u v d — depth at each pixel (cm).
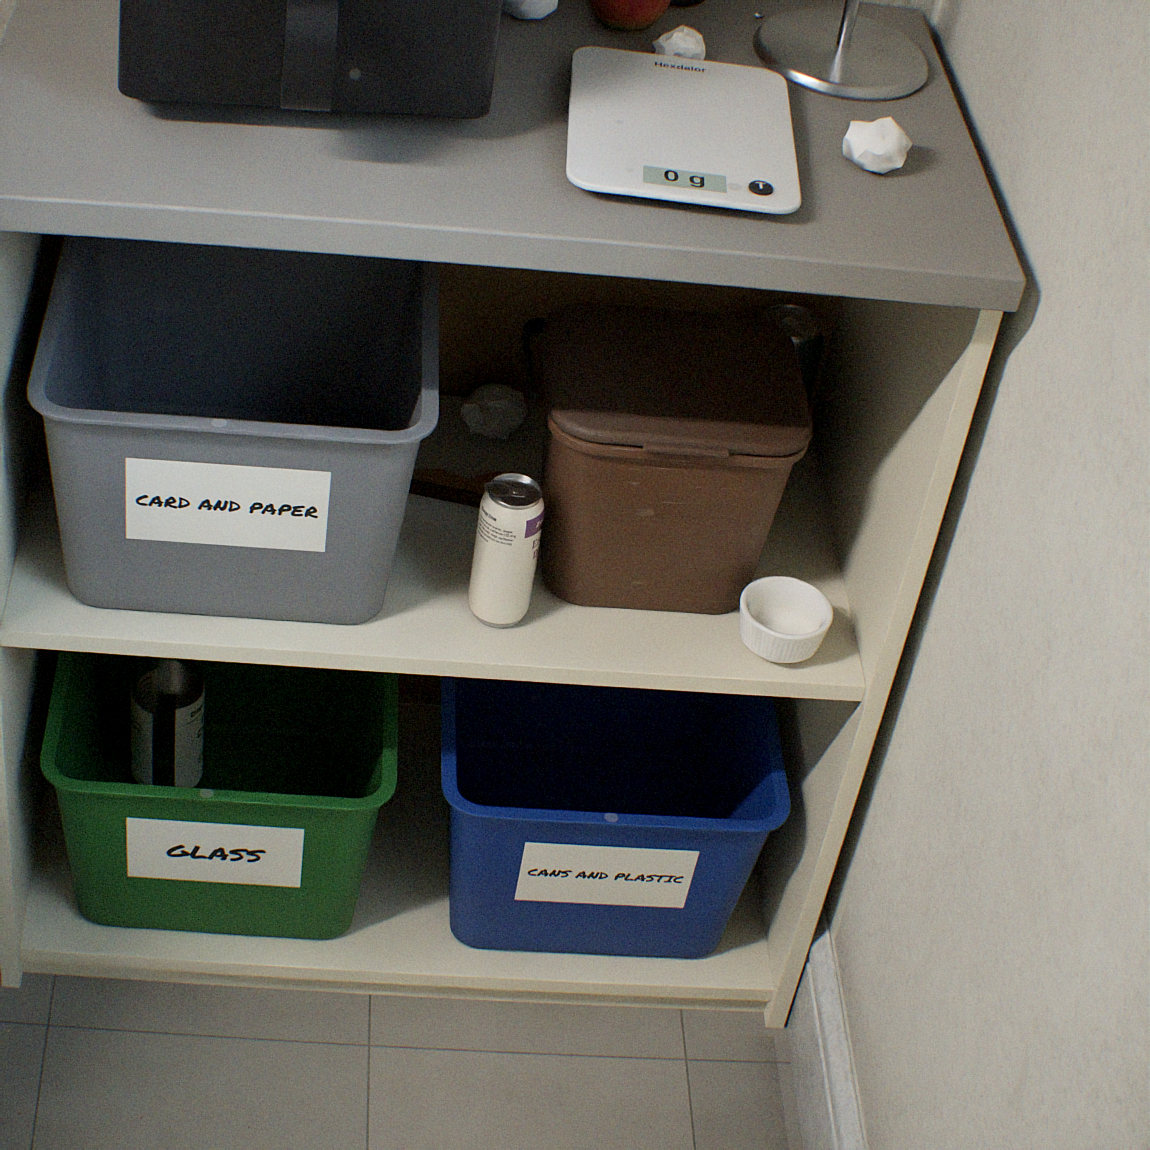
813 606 190.9
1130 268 142.1
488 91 159.6
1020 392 163.7
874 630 187.6
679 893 208.6
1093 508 146.5
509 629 189.1
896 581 181.7
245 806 198.0
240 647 183.5
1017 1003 153.8
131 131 158.9
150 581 182.4
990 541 168.7
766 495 184.3
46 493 195.5
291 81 149.4
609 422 179.3
